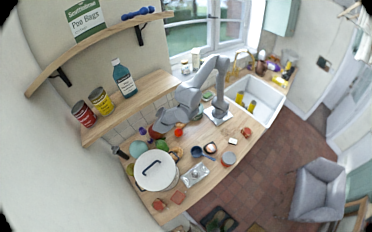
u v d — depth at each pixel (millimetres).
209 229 775
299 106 1736
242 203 1115
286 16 620
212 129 778
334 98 1569
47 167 122
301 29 900
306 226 597
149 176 452
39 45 117
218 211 1076
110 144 684
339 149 1019
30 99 117
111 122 397
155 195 541
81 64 316
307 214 464
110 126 393
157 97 474
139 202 484
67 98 340
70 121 332
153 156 511
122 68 376
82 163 285
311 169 757
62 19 136
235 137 727
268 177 1259
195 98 340
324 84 1050
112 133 644
